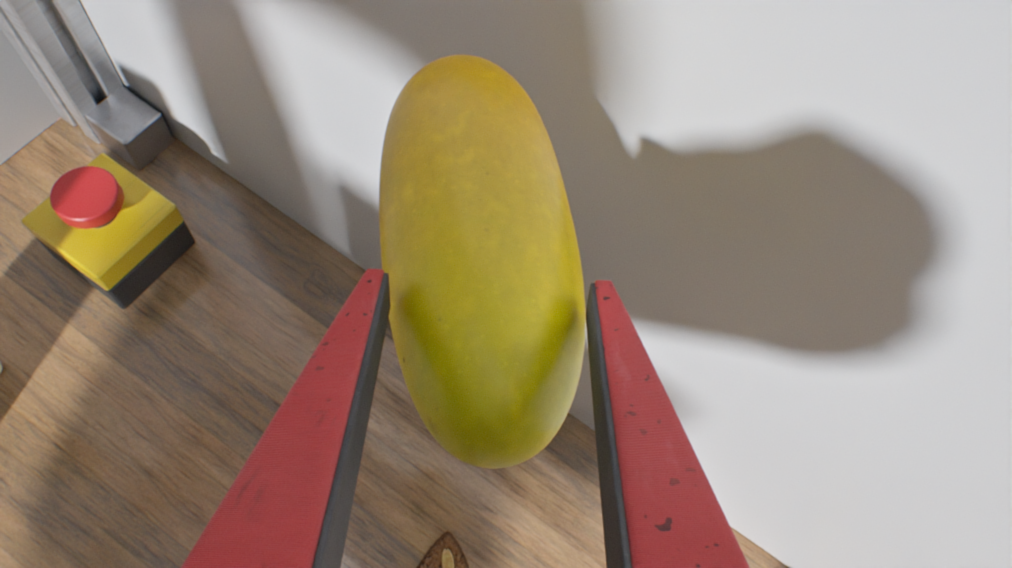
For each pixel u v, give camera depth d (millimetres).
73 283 529
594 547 496
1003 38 172
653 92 250
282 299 542
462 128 201
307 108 411
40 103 559
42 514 465
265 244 559
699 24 218
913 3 178
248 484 132
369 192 447
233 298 538
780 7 199
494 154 197
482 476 506
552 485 509
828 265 262
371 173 426
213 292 538
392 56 324
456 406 173
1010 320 233
